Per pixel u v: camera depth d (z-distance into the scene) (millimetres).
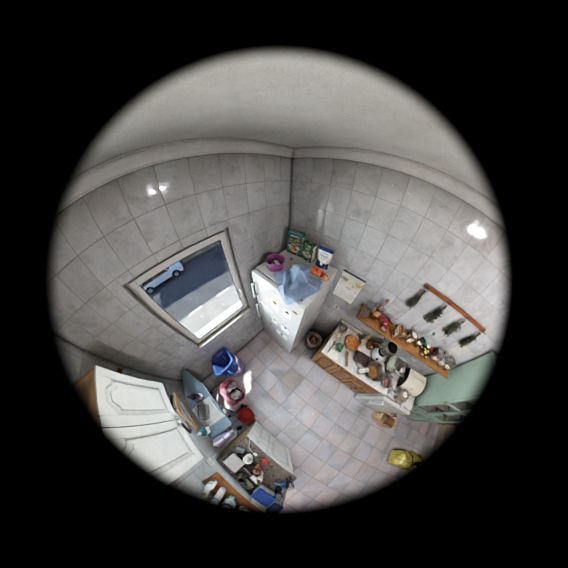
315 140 562
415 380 848
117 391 249
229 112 224
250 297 1660
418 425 754
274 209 1191
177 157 405
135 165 270
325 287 1191
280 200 1179
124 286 504
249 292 1590
